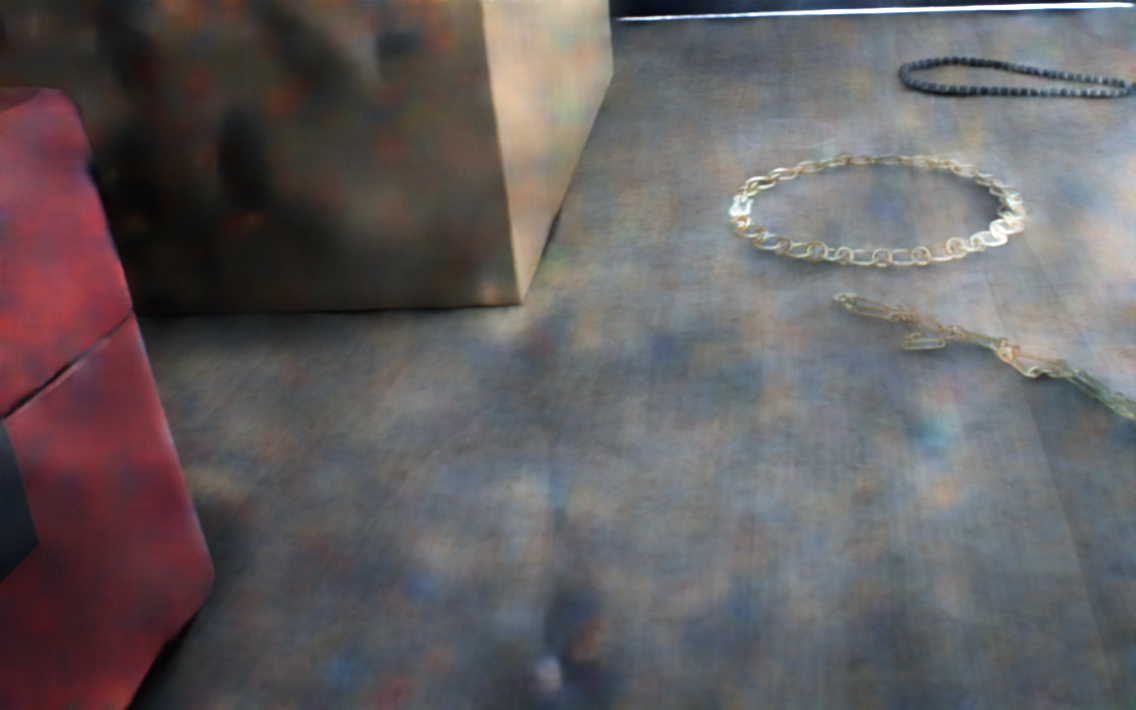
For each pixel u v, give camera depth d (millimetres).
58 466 232
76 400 240
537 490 344
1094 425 360
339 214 458
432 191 454
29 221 226
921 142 662
